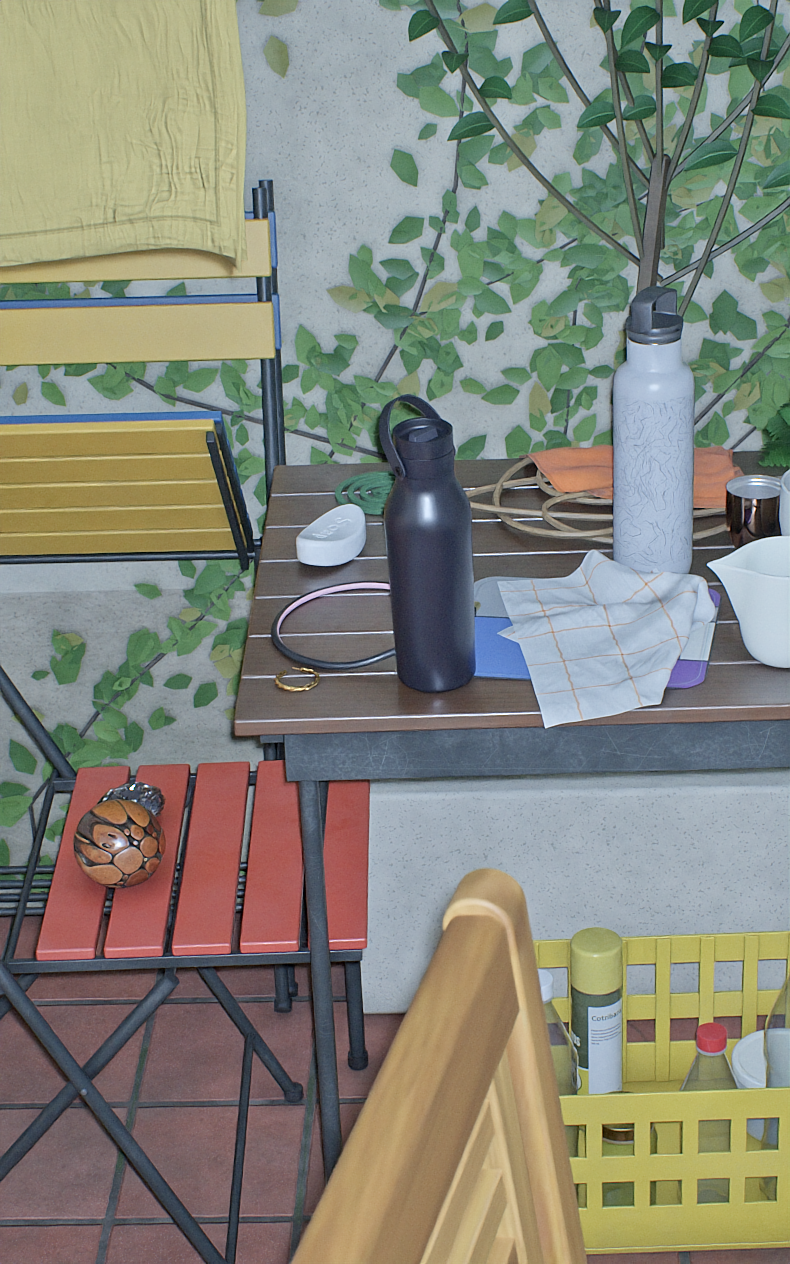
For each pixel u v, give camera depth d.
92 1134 2.704
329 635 2.177
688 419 2.180
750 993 2.686
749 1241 2.491
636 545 2.220
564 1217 1.337
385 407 1.981
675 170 2.622
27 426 2.446
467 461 2.520
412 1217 1.095
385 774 2.067
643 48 2.605
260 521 2.860
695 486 2.388
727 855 2.774
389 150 2.665
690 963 2.841
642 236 2.664
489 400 2.786
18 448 2.474
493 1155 1.260
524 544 2.330
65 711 2.984
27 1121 2.729
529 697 2.051
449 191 2.678
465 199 2.687
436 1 2.587
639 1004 2.693
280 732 2.038
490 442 2.814
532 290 2.727
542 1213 1.334
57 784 2.523
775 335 2.742
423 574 2.000
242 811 2.430
